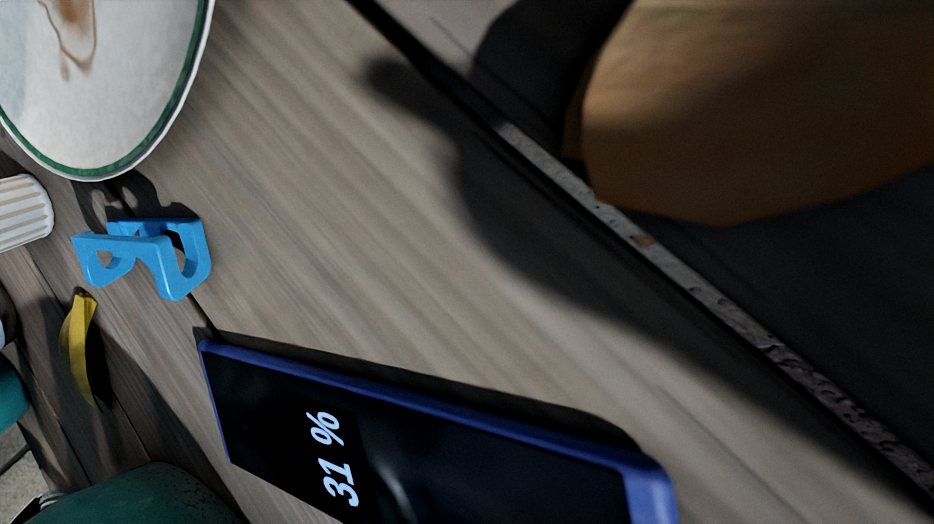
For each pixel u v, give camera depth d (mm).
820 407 83
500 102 95
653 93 69
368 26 108
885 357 76
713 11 66
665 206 75
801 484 87
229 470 215
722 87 64
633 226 590
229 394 181
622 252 91
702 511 98
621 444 103
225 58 140
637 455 97
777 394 85
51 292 308
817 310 79
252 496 208
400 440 130
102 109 182
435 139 106
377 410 132
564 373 105
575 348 102
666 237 86
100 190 218
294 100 128
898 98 58
